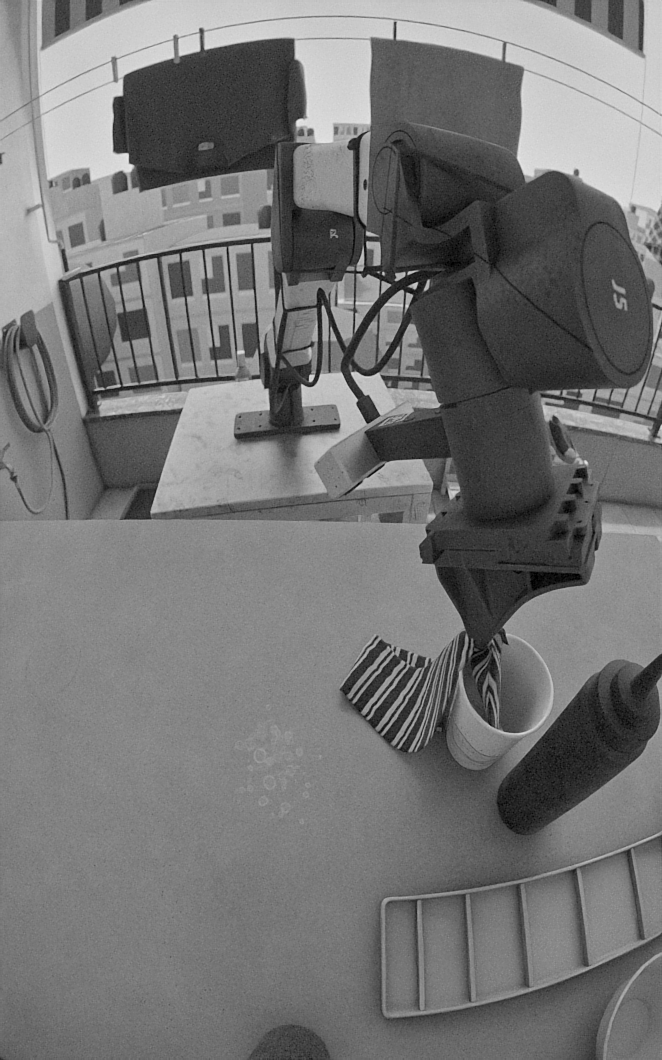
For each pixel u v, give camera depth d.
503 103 0.695
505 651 0.307
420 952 0.215
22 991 0.153
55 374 1.419
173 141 0.769
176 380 1.788
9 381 1.175
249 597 0.442
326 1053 0.161
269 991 0.201
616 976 0.176
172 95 0.681
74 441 1.744
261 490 0.584
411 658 0.391
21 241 1.081
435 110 0.739
